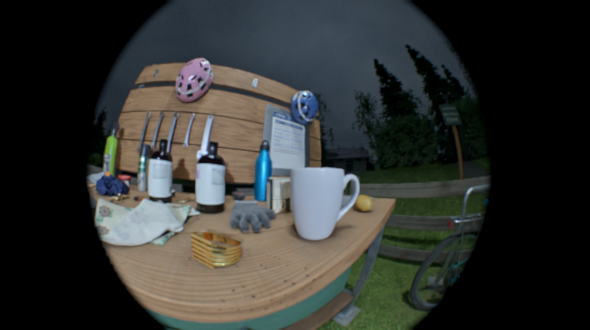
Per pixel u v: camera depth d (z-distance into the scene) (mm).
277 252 112
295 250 117
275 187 270
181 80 240
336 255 100
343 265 93
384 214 202
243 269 74
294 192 156
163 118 273
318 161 728
